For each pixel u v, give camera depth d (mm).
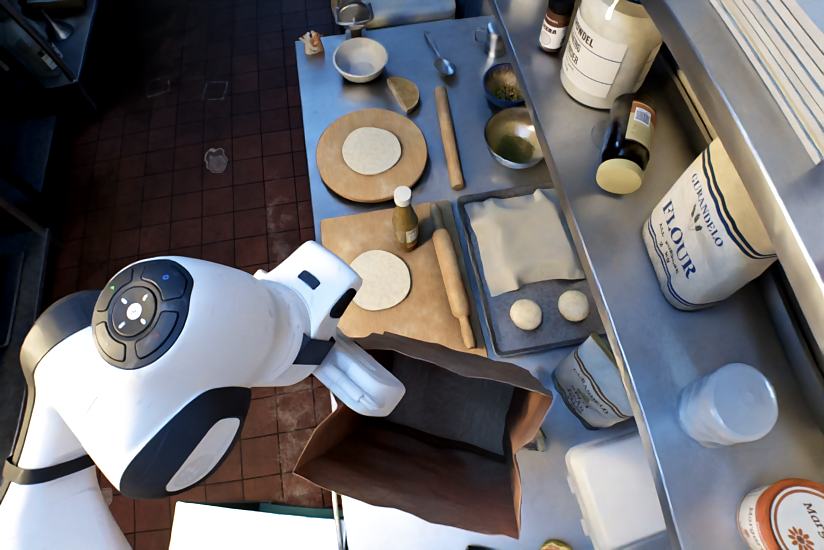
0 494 394
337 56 1563
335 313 430
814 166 387
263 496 1880
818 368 667
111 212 2425
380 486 578
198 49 2901
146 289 296
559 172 852
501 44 1571
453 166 1394
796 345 685
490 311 1248
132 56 2895
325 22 2981
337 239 1312
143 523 1824
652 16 499
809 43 375
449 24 1689
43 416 376
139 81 2801
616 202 825
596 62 820
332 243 1307
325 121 1512
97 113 2706
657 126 894
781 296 709
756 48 430
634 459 1023
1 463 1782
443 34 1668
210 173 2517
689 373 702
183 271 306
